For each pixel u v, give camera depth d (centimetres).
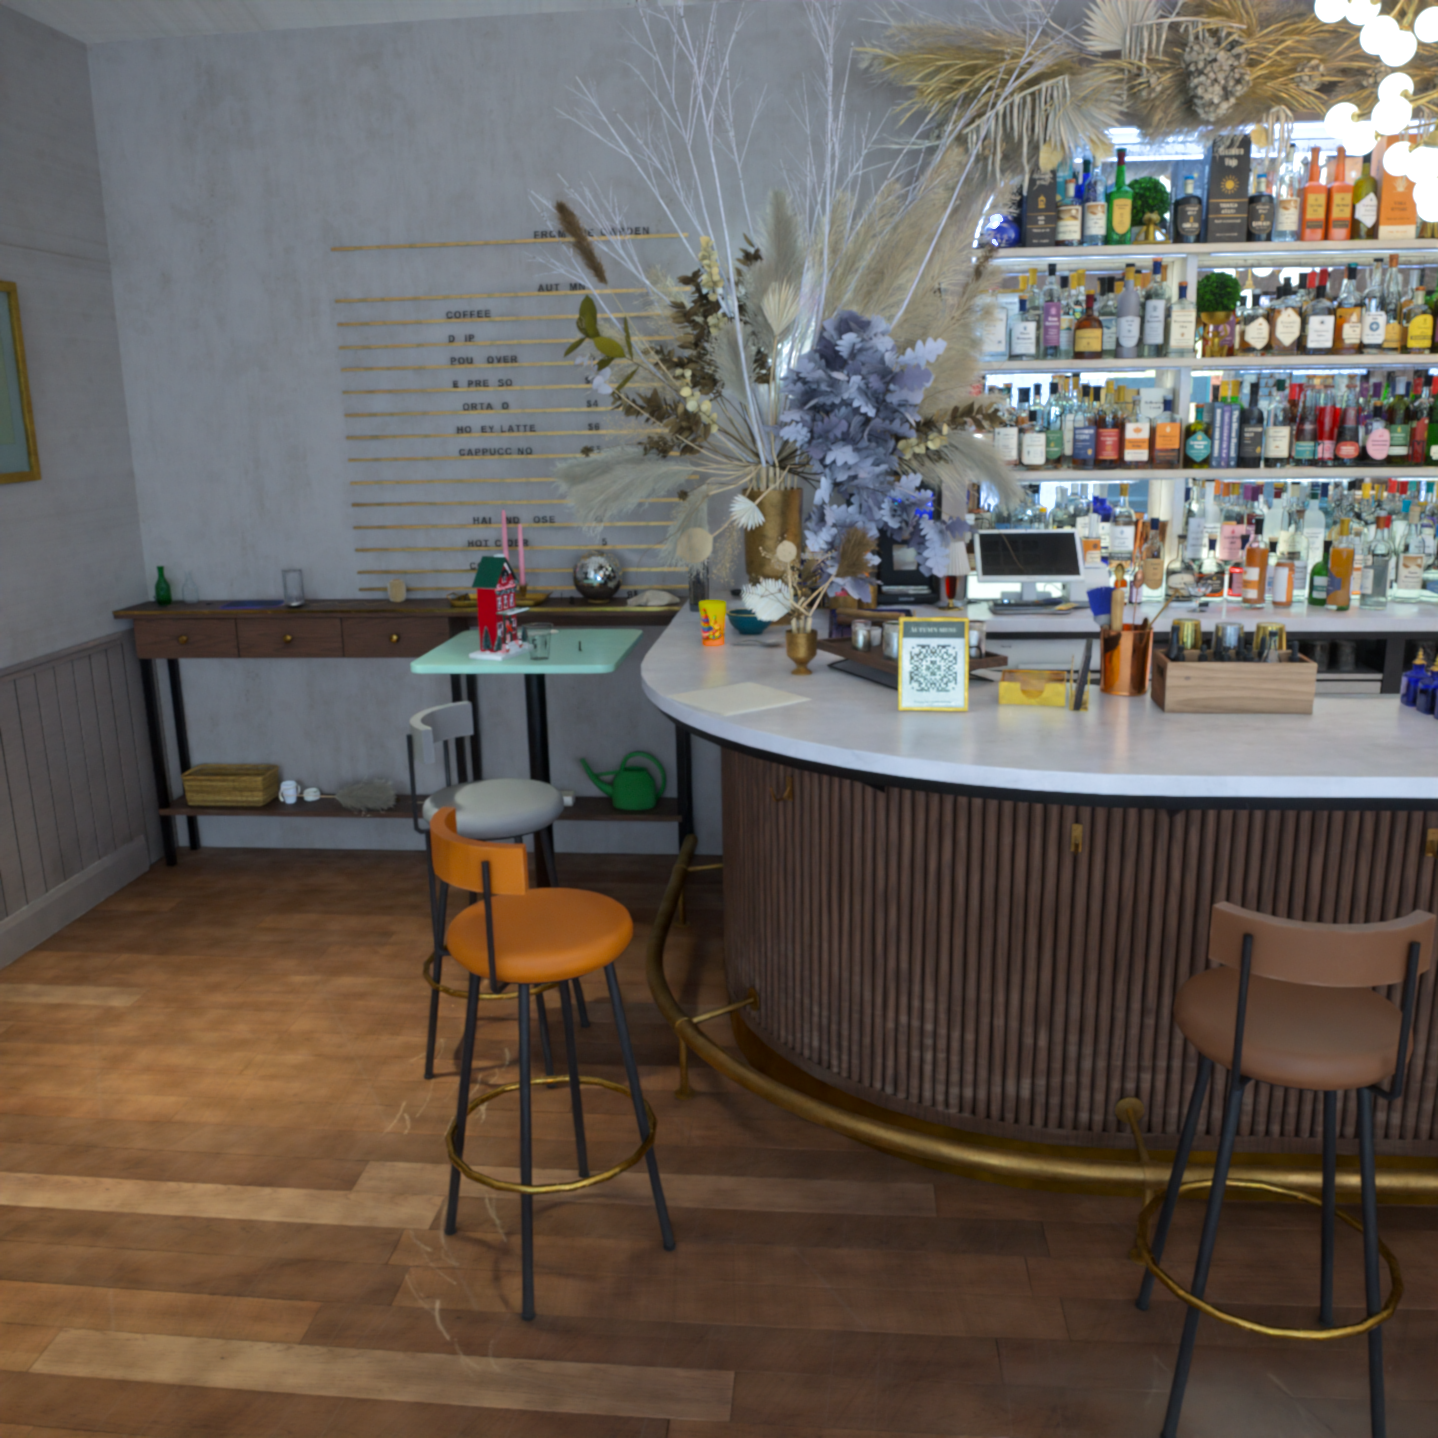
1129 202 417.7
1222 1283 257.5
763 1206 287.3
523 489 488.4
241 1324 252.0
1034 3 431.1
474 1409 229.4
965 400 435.7
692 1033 321.6
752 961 336.6
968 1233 276.0
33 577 439.1
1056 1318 249.2
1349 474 429.2
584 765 497.3
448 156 462.2
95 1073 351.1
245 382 489.4
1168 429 432.9
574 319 471.5
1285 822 262.4
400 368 479.5
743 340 387.9
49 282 446.1
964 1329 246.9
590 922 255.3
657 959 365.1
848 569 324.9
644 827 515.9
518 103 455.5
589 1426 225.0
